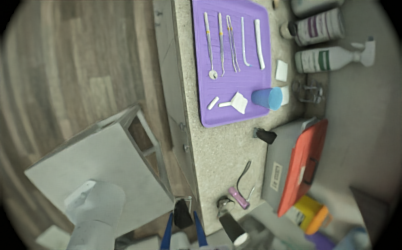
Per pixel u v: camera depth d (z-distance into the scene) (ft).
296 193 1.426
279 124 1.500
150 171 1.350
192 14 0.809
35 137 2.356
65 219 2.992
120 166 1.196
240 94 1.099
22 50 1.793
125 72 3.115
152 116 3.674
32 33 1.817
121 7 2.640
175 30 0.851
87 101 2.857
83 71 2.660
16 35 1.607
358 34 0.884
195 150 1.067
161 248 0.407
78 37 2.402
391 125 0.766
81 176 1.040
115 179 1.197
